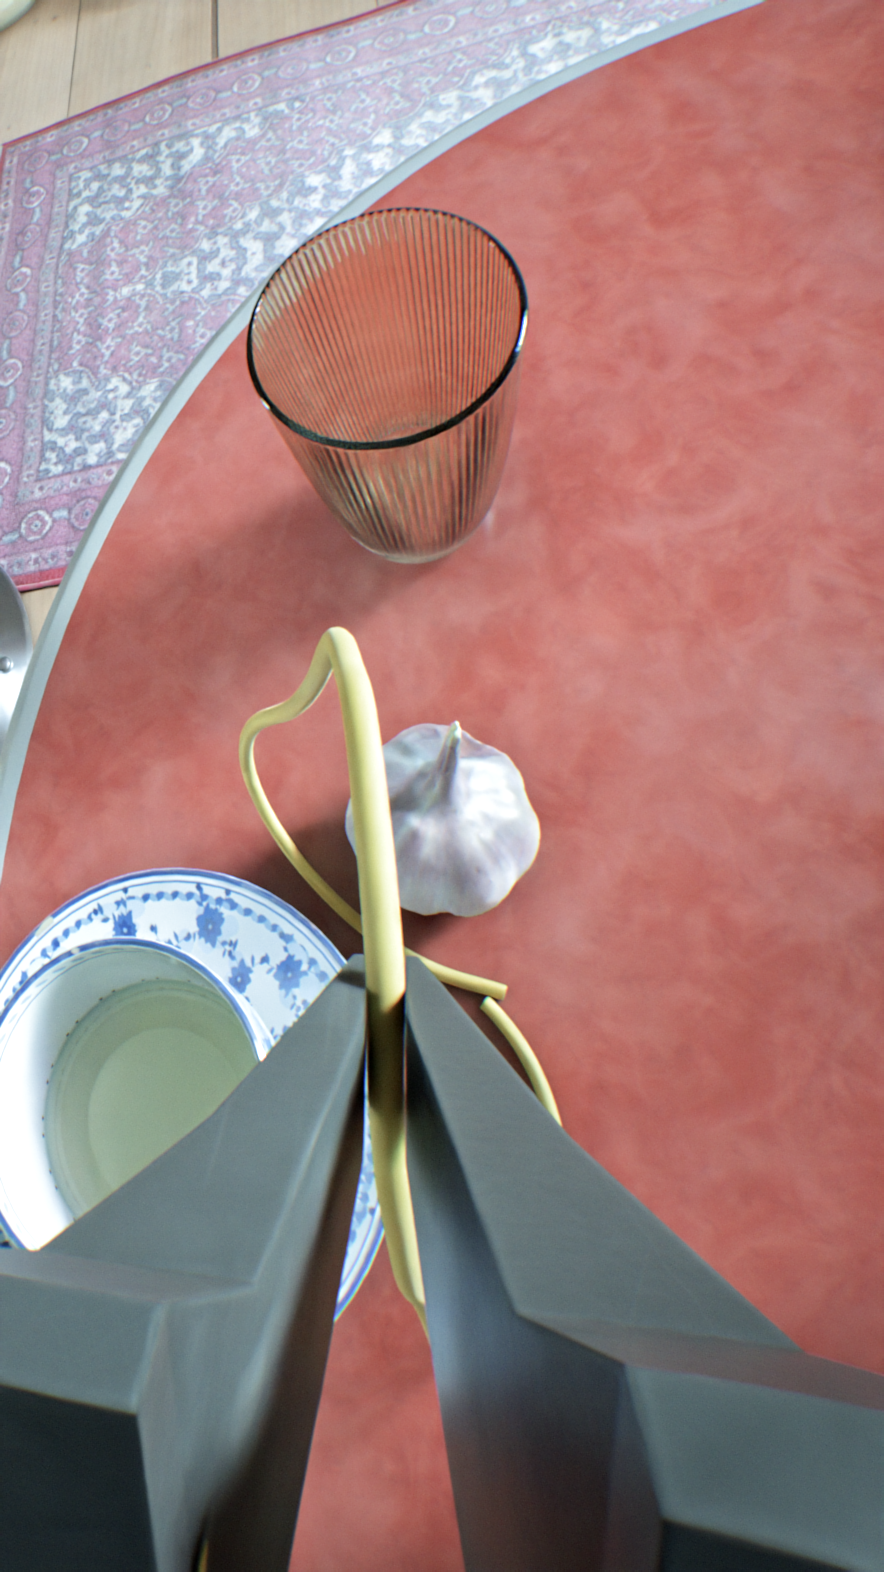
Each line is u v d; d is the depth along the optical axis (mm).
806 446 295
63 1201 303
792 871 256
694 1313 54
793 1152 232
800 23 351
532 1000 278
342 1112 89
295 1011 299
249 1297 61
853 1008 237
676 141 358
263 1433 66
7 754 403
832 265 311
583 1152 70
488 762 278
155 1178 76
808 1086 236
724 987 254
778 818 262
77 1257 67
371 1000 103
